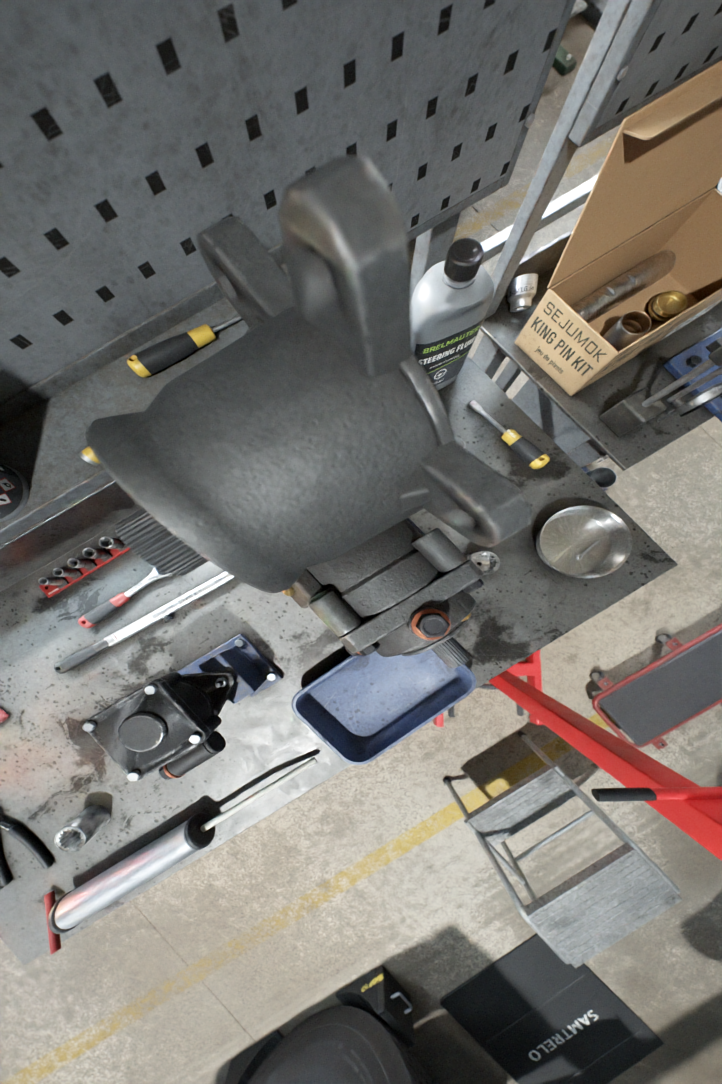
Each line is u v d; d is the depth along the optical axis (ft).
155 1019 4.541
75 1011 4.549
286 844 4.638
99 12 0.476
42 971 4.575
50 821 1.796
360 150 0.800
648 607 4.767
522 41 0.779
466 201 1.088
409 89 0.746
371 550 0.827
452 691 1.743
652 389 1.891
